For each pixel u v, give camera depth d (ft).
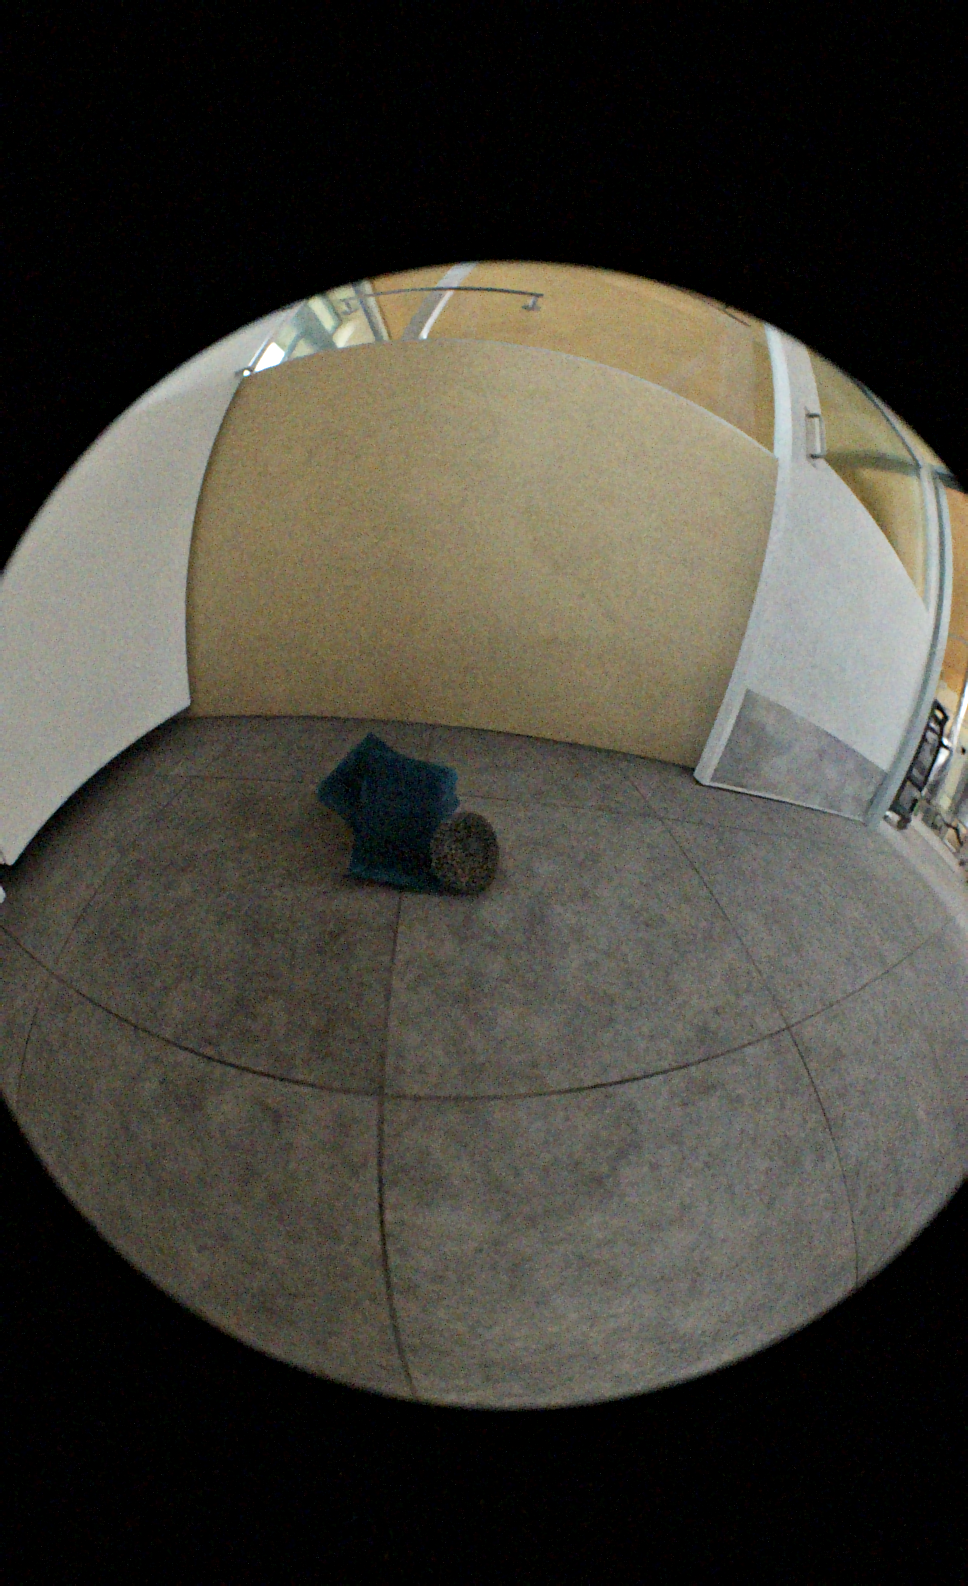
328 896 1.048
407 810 1.147
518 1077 0.720
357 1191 0.419
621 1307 0.211
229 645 1.773
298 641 1.896
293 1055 0.628
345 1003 0.782
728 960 1.121
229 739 1.792
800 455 0.787
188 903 0.848
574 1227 0.417
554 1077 0.731
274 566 1.534
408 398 0.923
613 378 0.833
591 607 2.018
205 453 0.650
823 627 1.727
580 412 1.088
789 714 2.192
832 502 0.994
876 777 2.885
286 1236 0.265
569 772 2.164
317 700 2.173
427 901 1.127
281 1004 0.722
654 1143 0.592
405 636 2.019
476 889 1.140
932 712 2.855
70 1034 0.295
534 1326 0.181
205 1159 0.325
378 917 1.031
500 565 1.808
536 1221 0.428
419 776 1.211
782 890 1.571
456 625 2.022
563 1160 0.557
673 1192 0.474
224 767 1.525
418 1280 0.269
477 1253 0.350
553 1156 0.564
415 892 1.148
